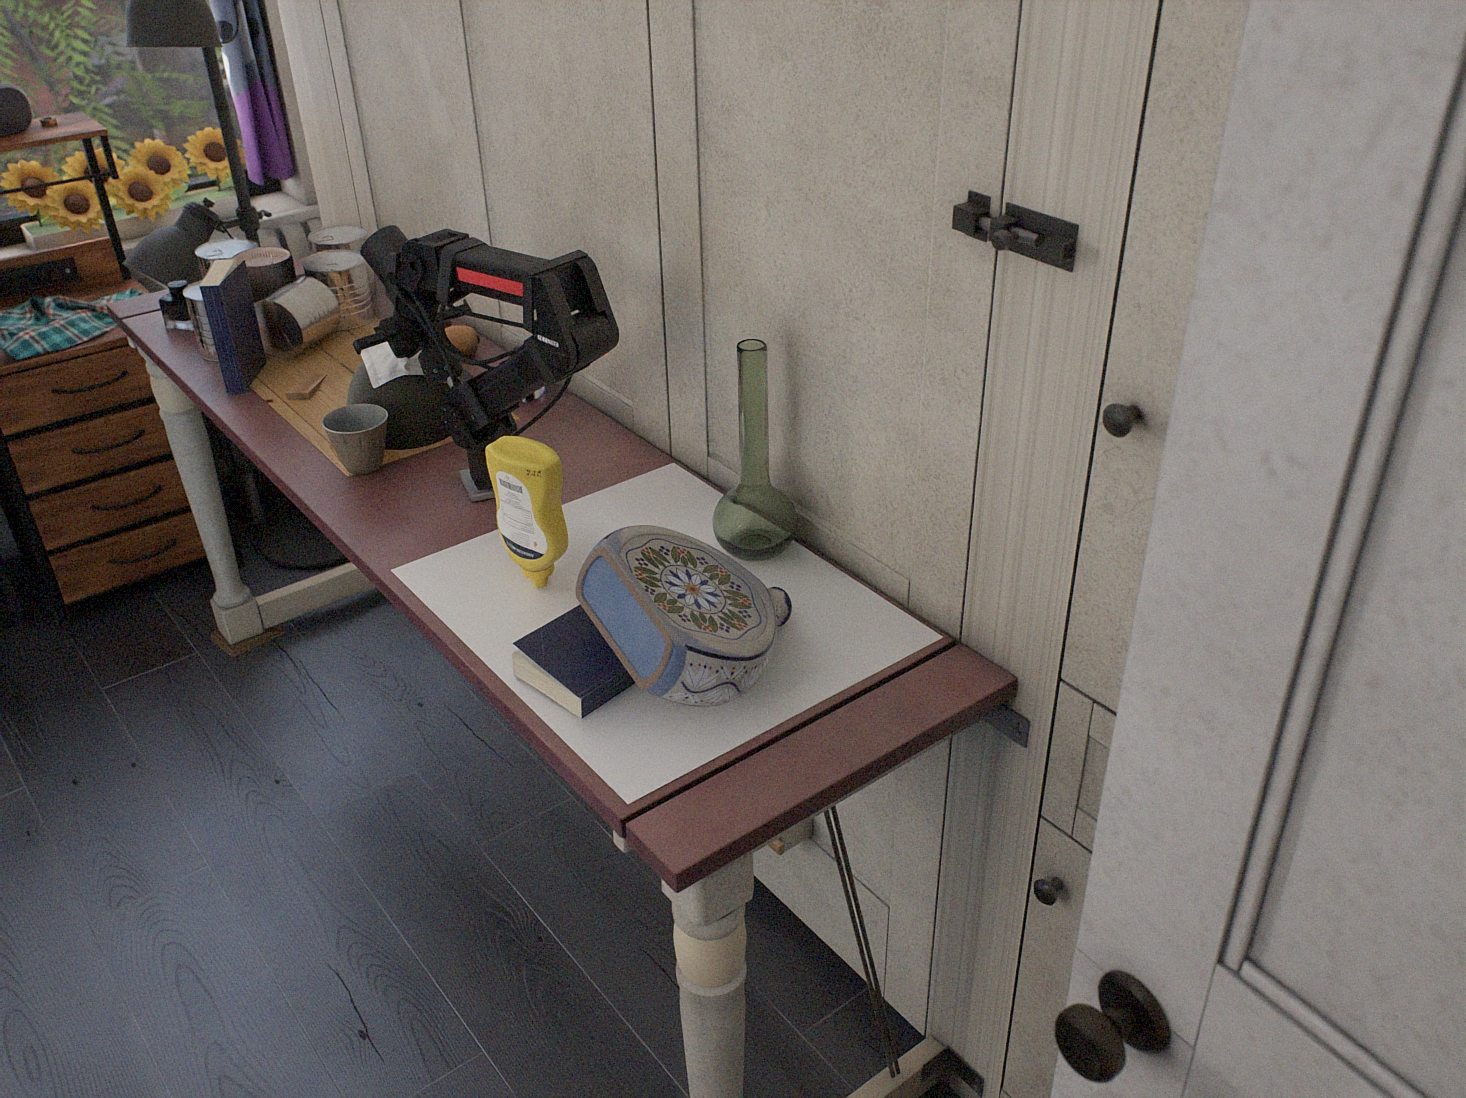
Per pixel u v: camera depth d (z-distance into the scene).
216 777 2.465
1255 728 0.793
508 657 1.502
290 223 3.054
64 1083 1.930
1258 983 0.869
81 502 2.770
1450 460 0.650
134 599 2.962
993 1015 1.735
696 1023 1.402
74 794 2.436
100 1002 2.046
